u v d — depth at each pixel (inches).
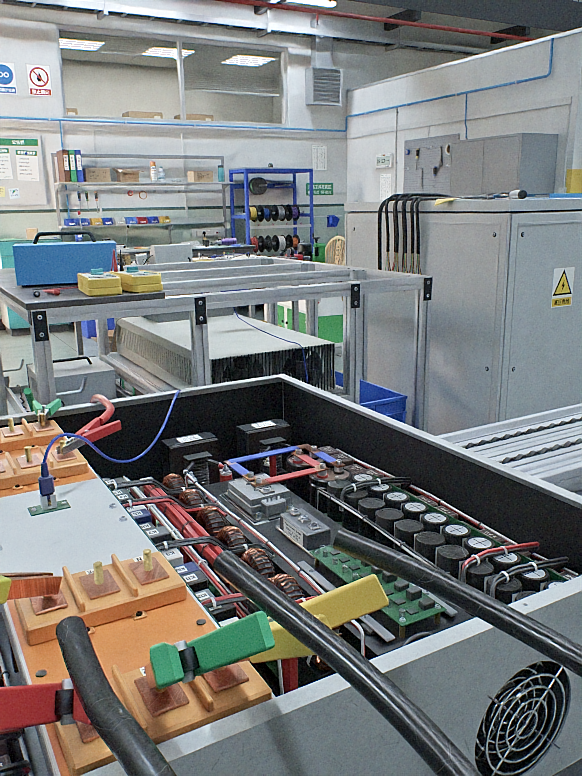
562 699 23.39
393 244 114.73
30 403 45.97
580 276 102.30
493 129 268.66
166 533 31.97
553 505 31.10
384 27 348.65
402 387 118.15
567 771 24.63
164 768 9.58
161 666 13.32
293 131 337.21
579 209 100.79
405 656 19.51
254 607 26.74
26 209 286.14
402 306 115.01
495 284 96.35
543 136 239.29
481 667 20.92
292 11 323.72
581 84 234.15
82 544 28.18
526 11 359.04
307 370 90.74
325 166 349.84
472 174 256.64
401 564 15.65
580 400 108.58
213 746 16.52
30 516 30.83
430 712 20.20
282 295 83.67
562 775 24.53
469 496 35.87
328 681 18.55
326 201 354.66
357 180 349.92
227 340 93.84
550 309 100.67
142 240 312.57
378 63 352.04
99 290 73.03
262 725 17.14
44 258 82.53
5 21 267.90
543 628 14.00
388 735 19.52
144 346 105.06
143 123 300.06
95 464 46.33
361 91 336.75
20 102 276.49
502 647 21.21
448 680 20.29
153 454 48.24
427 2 328.86
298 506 38.23
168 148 309.30
